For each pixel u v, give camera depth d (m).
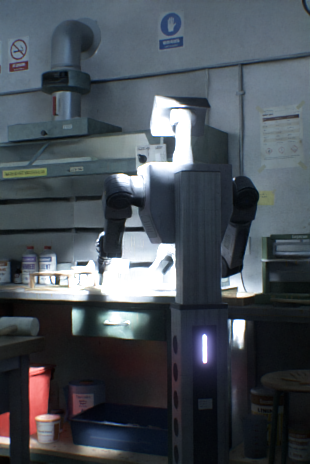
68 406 3.547
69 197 3.866
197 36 3.543
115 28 3.758
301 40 3.305
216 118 3.492
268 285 2.988
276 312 2.756
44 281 3.684
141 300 2.855
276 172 3.351
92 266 3.572
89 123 3.434
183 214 2.204
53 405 3.692
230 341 3.383
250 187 2.437
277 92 3.353
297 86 3.310
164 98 2.416
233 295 3.176
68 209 3.746
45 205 3.813
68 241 3.744
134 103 3.700
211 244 2.224
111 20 3.770
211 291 2.221
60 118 3.613
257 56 3.400
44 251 3.713
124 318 2.928
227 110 3.466
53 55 3.643
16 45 4.048
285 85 3.336
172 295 2.844
